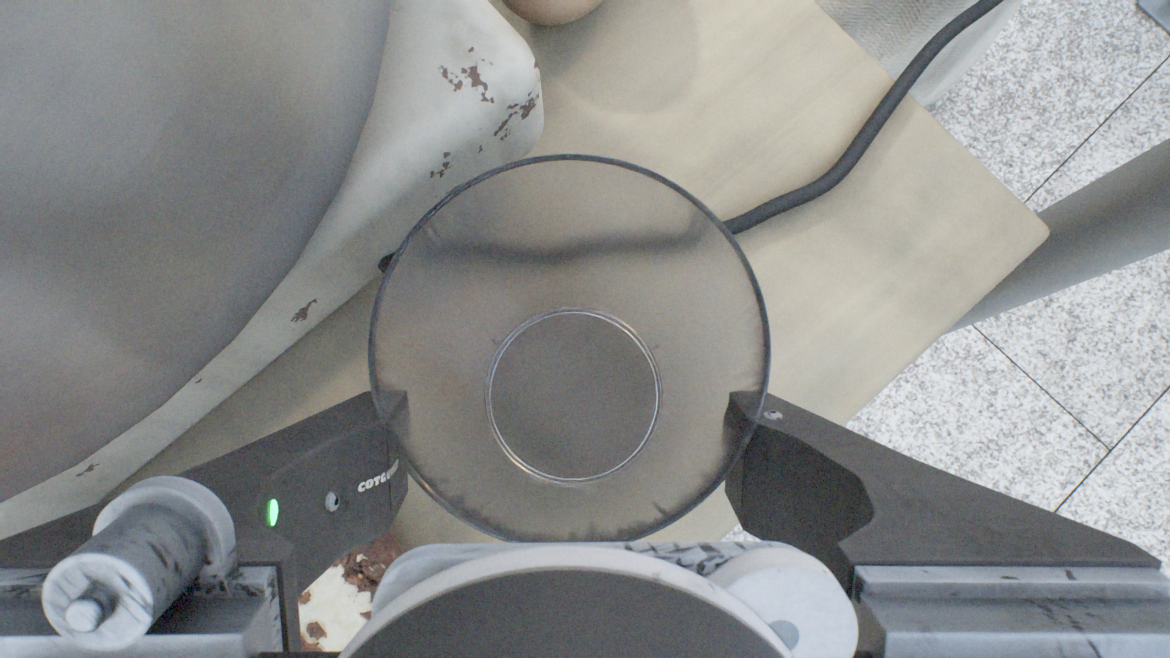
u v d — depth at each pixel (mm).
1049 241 332
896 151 279
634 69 286
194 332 164
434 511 257
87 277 126
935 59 852
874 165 278
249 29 132
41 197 109
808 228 274
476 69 213
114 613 85
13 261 112
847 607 78
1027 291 367
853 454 140
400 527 256
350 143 185
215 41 124
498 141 233
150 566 86
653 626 64
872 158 279
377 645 69
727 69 286
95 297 131
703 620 68
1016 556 104
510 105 221
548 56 287
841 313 268
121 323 142
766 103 283
